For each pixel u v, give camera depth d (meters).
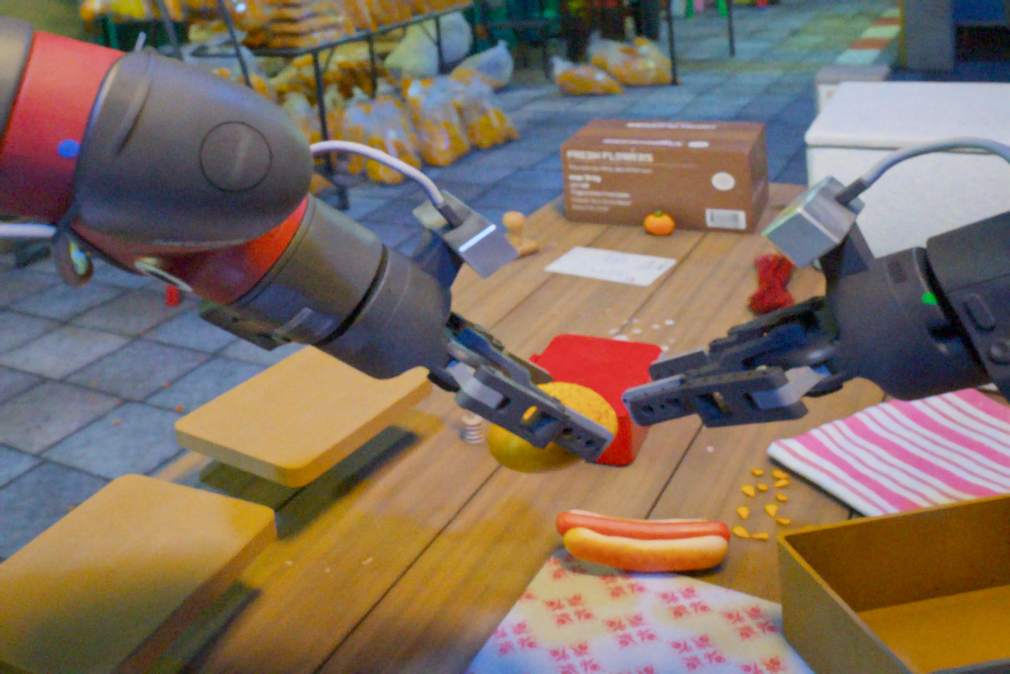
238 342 2.930
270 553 0.841
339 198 4.172
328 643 0.731
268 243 0.515
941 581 0.712
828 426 0.927
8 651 0.637
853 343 0.476
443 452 0.976
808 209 0.483
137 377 2.752
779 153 4.486
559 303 1.314
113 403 2.610
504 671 0.687
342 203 4.155
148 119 0.379
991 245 0.455
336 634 0.740
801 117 5.133
